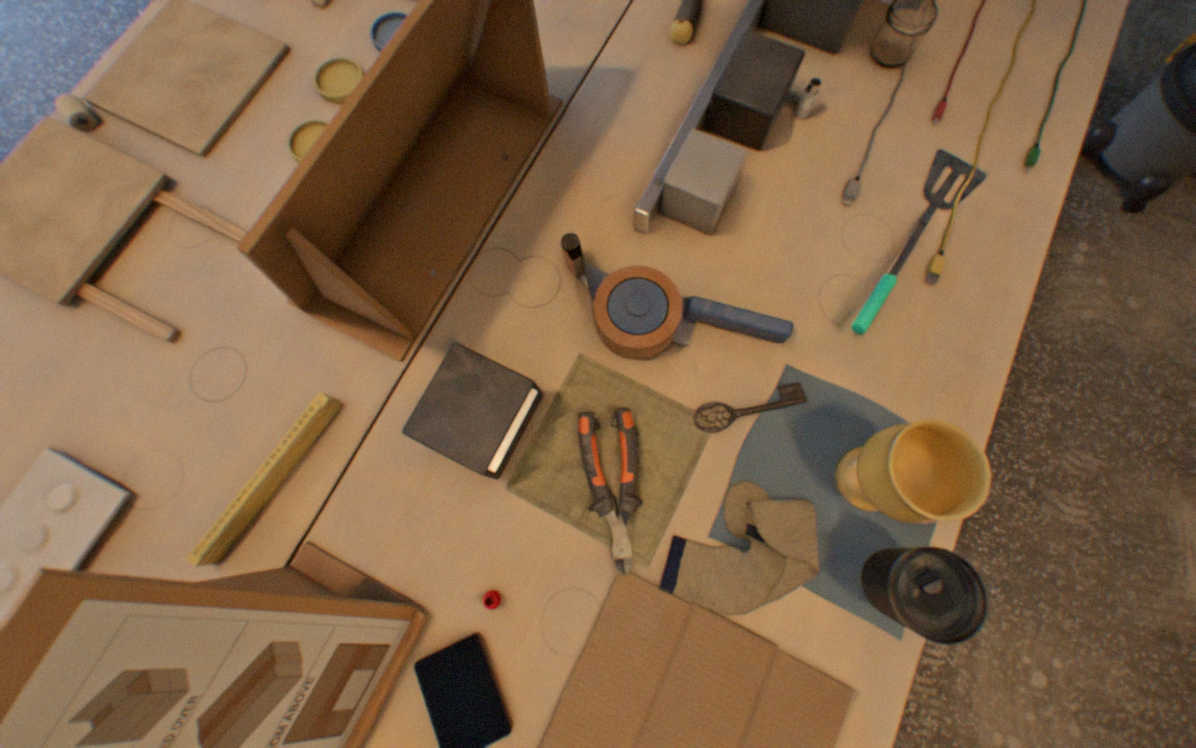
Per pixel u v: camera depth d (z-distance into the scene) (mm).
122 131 785
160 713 409
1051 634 1317
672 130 773
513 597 610
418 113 653
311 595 491
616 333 636
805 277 710
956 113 775
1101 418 1455
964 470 525
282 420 668
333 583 609
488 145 761
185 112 778
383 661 575
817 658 590
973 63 797
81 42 1839
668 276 713
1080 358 1500
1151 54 1767
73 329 704
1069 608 1332
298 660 492
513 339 692
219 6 845
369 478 648
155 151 775
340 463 653
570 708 574
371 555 624
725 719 569
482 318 700
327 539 630
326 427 665
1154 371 1488
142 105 782
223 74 795
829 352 682
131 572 623
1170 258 1576
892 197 740
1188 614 1326
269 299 711
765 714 570
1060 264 1576
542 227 734
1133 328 1521
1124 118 1533
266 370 685
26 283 696
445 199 739
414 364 685
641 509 633
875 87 788
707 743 563
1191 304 1538
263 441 661
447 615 606
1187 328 1519
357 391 677
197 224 743
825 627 598
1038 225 726
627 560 611
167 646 401
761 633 597
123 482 650
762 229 729
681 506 635
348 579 610
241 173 764
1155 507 1393
